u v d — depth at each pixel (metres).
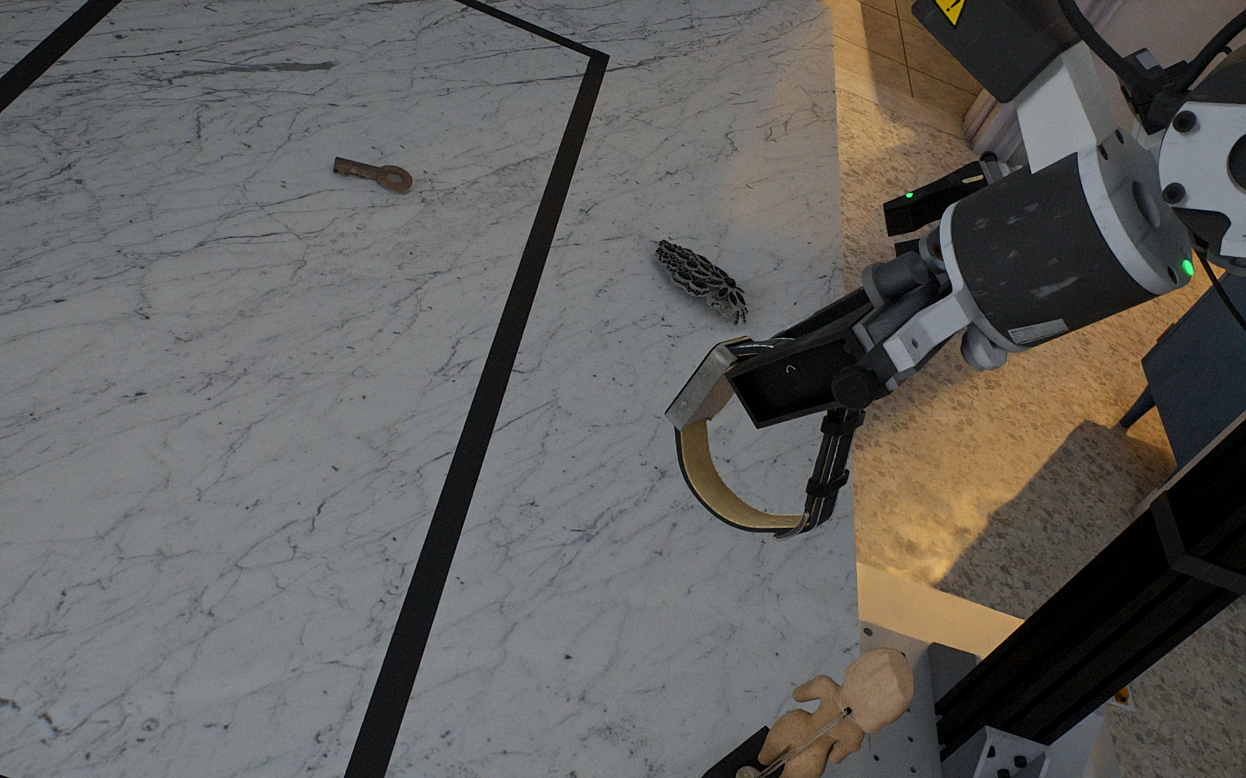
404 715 0.575
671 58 1.179
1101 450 2.356
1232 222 0.326
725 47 1.243
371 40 0.996
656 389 0.815
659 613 0.678
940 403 2.265
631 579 0.688
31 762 0.497
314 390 0.700
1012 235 0.364
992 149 3.165
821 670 0.692
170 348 0.682
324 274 0.773
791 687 0.675
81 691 0.526
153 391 0.656
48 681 0.524
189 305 0.711
